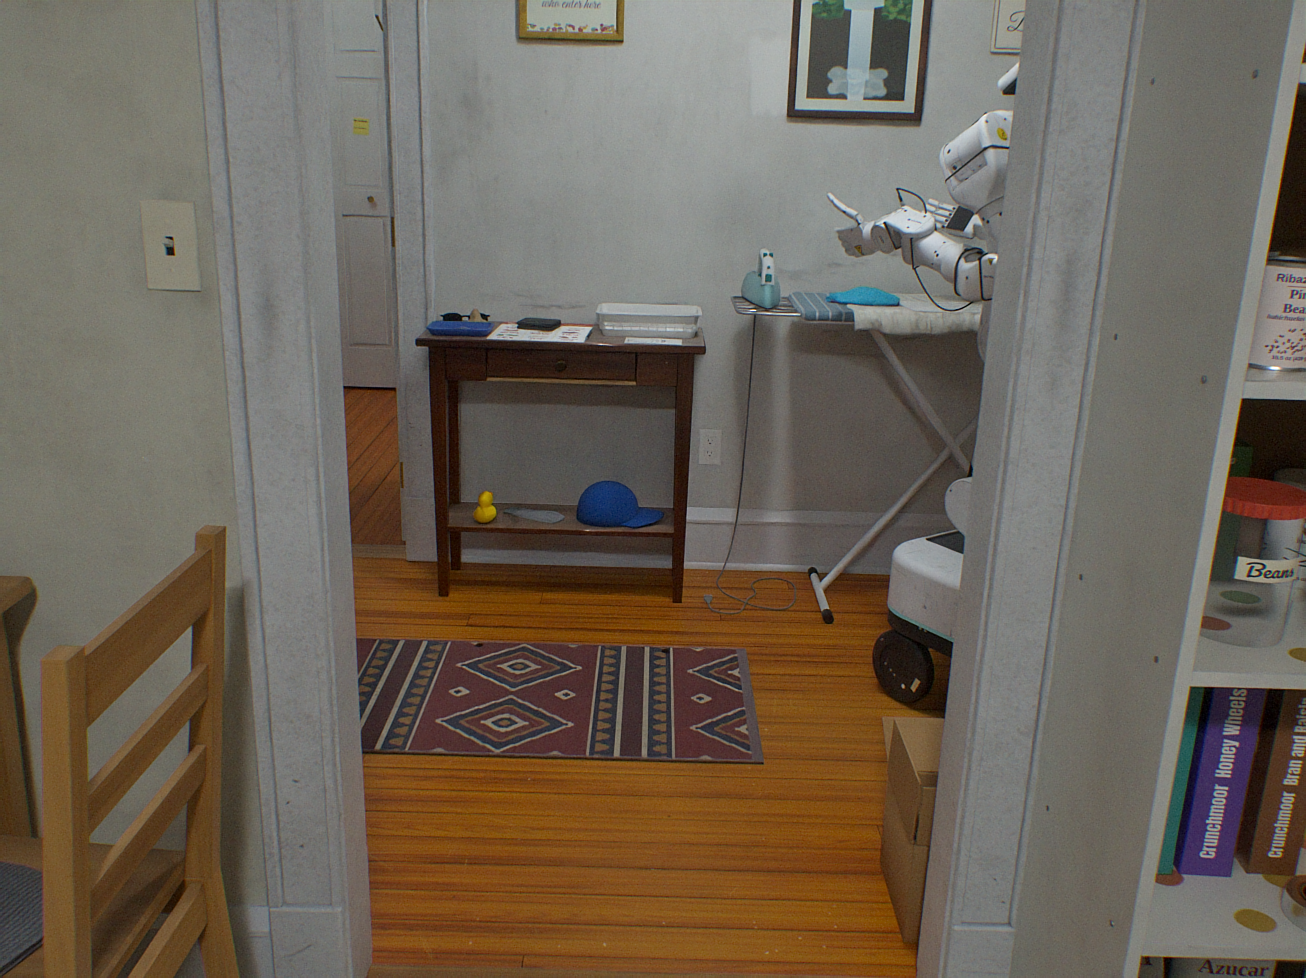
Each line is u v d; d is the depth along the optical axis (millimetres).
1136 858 1368
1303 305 1214
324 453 1623
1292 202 1472
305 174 1504
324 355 1609
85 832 1135
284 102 1457
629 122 3413
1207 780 1475
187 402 1593
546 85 3384
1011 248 1583
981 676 1684
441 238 3514
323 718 1708
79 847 1126
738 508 3689
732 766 2643
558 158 3444
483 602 3490
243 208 1499
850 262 3527
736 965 2021
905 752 2112
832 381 3635
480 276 3547
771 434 3686
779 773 2620
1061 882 1609
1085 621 1548
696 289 3554
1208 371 1225
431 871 2248
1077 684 1570
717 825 2420
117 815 1784
